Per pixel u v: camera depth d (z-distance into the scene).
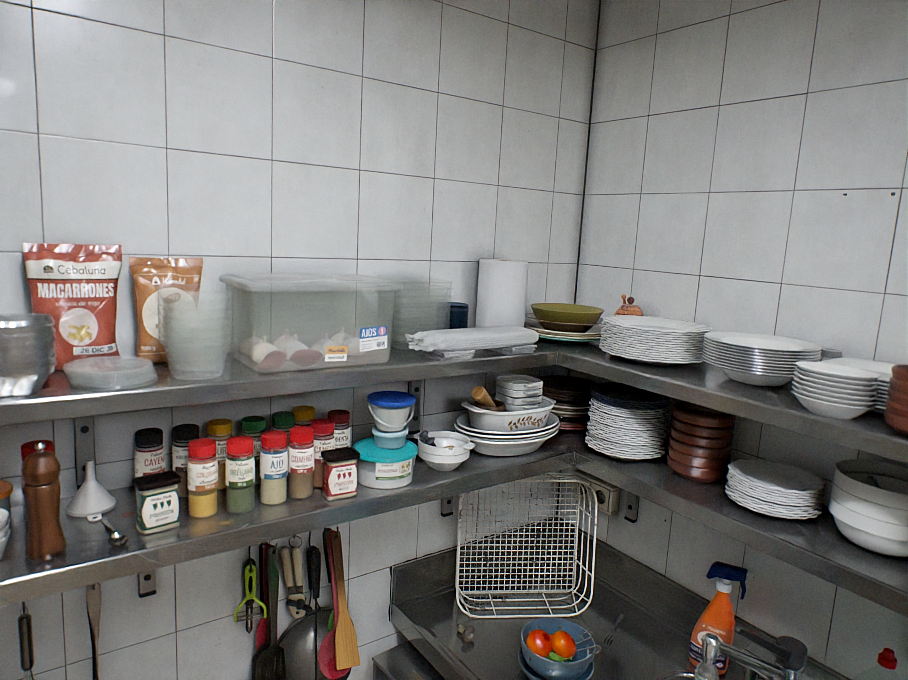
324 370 1.204
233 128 1.259
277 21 1.275
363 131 1.422
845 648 1.327
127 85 1.141
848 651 1.322
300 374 1.163
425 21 1.468
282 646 1.515
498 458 1.519
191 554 1.064
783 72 1.371
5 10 1.025
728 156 1.484
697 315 1.572
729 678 1.468
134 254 1.193
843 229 1.289
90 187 1.134
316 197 1.383
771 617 1.455
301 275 1.317
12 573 0.932
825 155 1.310
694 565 1.615
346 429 1.355
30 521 0.966
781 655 1.256
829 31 1.292
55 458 0.974
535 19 1.652
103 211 1.151
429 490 1.342
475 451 1.559
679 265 1.606
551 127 1.744
